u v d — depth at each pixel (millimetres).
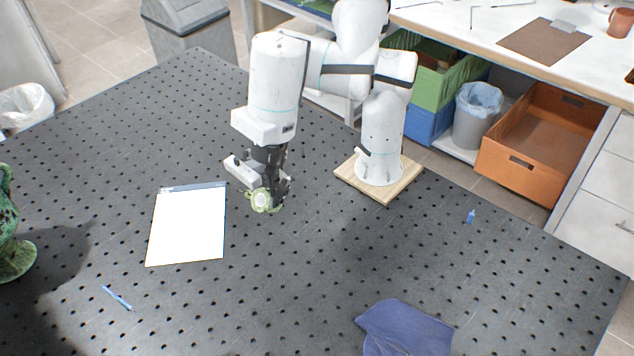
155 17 2436
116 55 3409
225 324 1122
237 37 3576
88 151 1574
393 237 1301
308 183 1454
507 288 1182
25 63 2707
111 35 3623
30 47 2686
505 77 2579
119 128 1659
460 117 2226
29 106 2592
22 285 1207
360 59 854
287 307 1152
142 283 1206
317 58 860
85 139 1618
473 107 2129
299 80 825
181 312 1146
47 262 1256
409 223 1336
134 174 1492
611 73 1571
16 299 1178
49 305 1165
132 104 1760
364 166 1413
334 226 1331
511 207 2325
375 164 1379
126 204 1401
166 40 2502
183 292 1186
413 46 2543
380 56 1163
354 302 1160
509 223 1331
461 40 1745
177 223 1346
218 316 1138
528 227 1320
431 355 1051
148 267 1241
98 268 1241
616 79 1546
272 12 2913
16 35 2602
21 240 1288
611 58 1638
